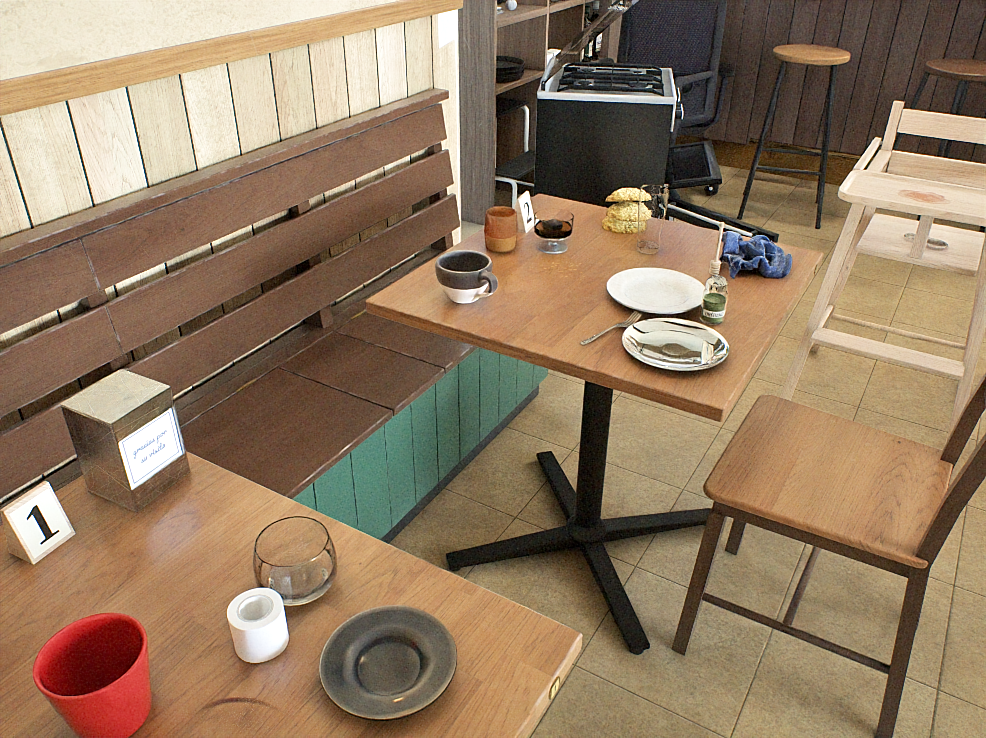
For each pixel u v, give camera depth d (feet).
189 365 5.603
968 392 7.226
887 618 6.090
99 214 4.812
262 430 5.603
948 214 6.239
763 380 8.886
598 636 5.928
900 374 9.012
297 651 2.843
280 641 2.815
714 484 5.069
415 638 2.835
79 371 4.930
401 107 6.975
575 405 8.449
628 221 6.006
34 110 4.503
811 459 5.288
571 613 6.108
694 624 5.663
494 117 11.673
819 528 4.745
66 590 3.072
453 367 6.424
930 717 5.385
